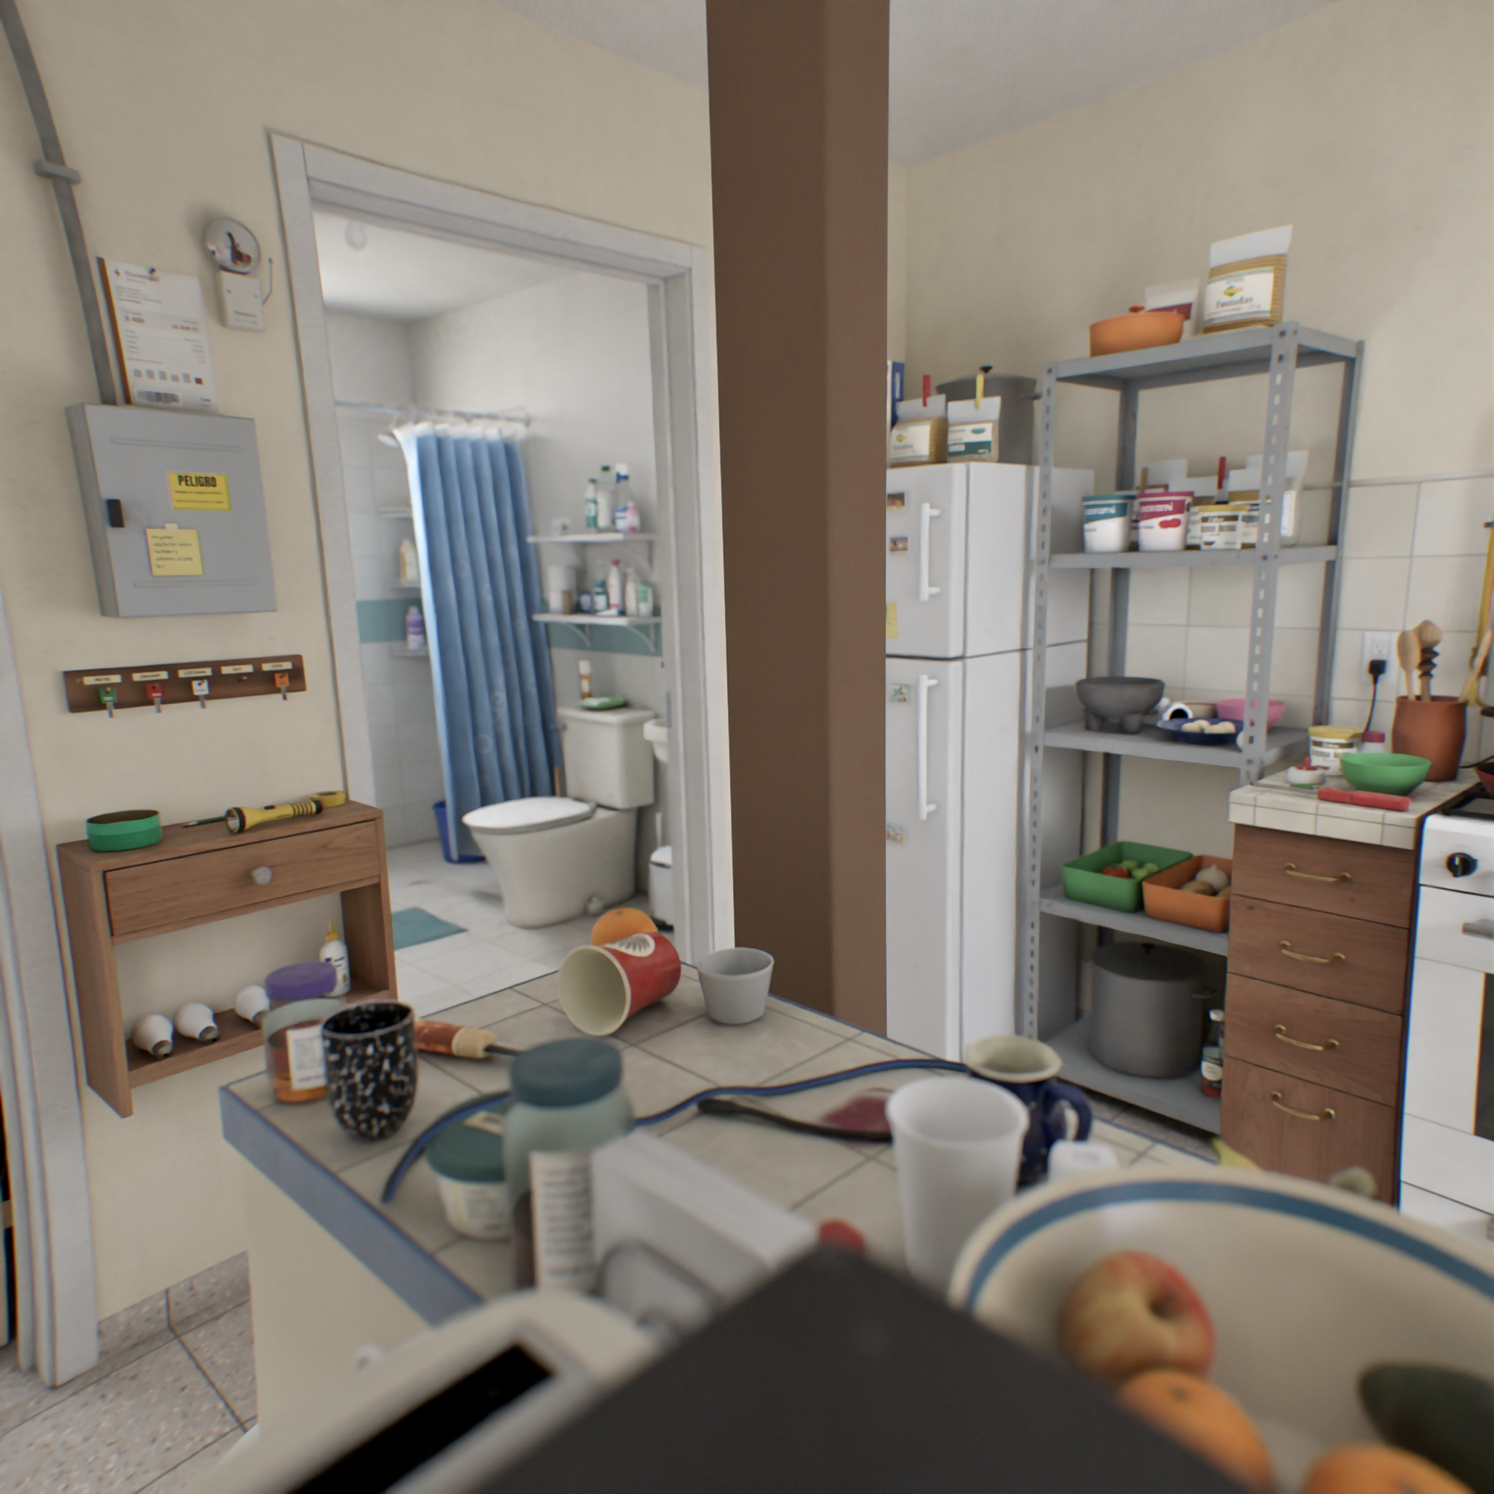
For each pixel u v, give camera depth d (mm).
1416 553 2462
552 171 2398
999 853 2776
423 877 4912
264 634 2077
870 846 1519
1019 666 2739
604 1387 266
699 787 2939
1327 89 2475
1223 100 2613
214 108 1943
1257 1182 667
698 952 3047
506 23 2294
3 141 1768
